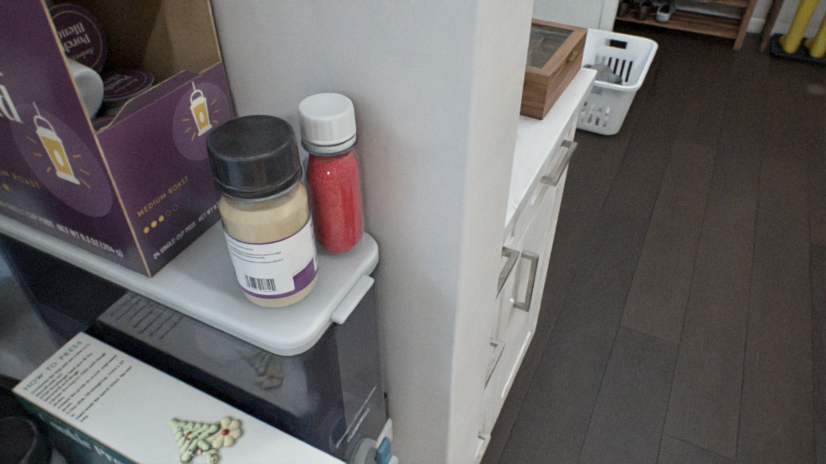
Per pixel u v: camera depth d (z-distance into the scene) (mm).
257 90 417
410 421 586
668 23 3582
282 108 416
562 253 2125
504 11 341
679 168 2535
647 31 3678
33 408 454
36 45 310
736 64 3318
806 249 2141
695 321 1882
